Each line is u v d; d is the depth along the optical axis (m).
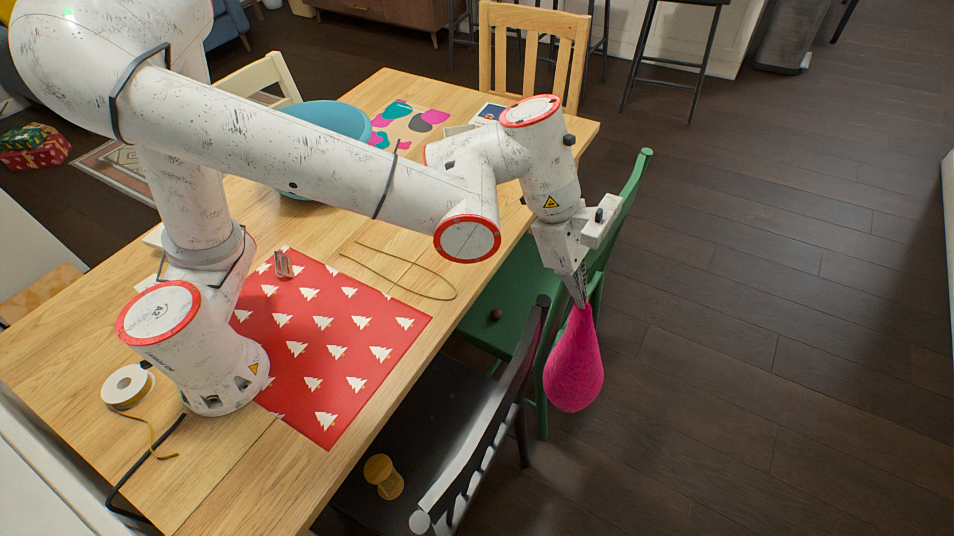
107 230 2.232
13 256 1.811
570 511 1.331
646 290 1.835
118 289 0.981
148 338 0.636
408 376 0.812
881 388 1.524
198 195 0.640
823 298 1.768
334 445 0.739
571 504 1.343
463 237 0.516
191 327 0.659
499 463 1.428
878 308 1.726
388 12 3.257
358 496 0.962
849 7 2.930
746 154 2.370
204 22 0.526
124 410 0.797
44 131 2.715
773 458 1.398
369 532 1.321
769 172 2.268
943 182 2.146
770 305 1.759
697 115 2.625
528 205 0.639
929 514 1.281
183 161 0.592
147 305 0.675
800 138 2.436
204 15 0.523
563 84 1.657
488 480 1.397
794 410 1.490
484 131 0.577
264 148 0.431
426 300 0.920
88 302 0.961
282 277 0.979
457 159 0.559
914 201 2.086
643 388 1.565
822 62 2.948
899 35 3.135
